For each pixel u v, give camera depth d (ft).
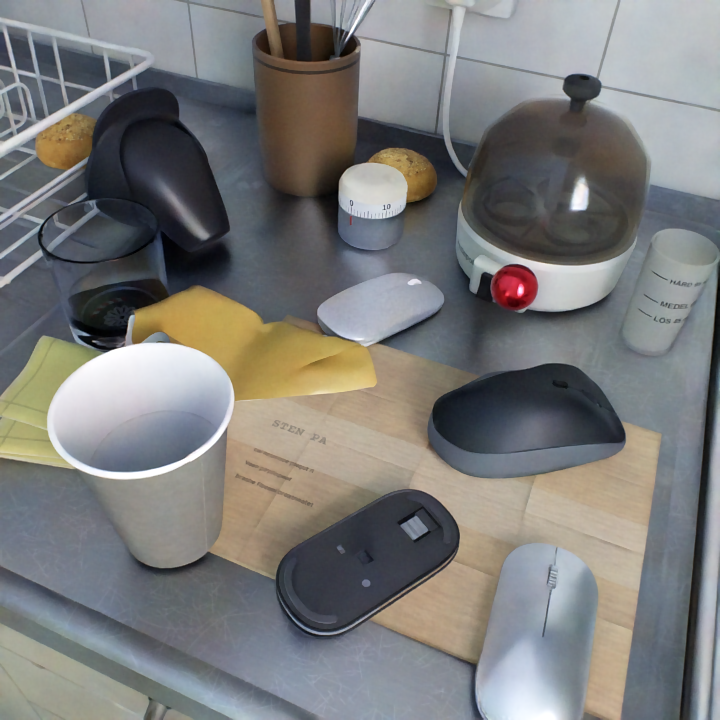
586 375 1.644
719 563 1.424
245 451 1.542
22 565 1.341
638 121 2.209
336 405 1.652
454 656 1.255
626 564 1.387
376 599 1.239
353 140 2.278
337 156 2.244
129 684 1.287
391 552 1.305
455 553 1.325
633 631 1.304
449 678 1.227
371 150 2.577
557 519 1.454
